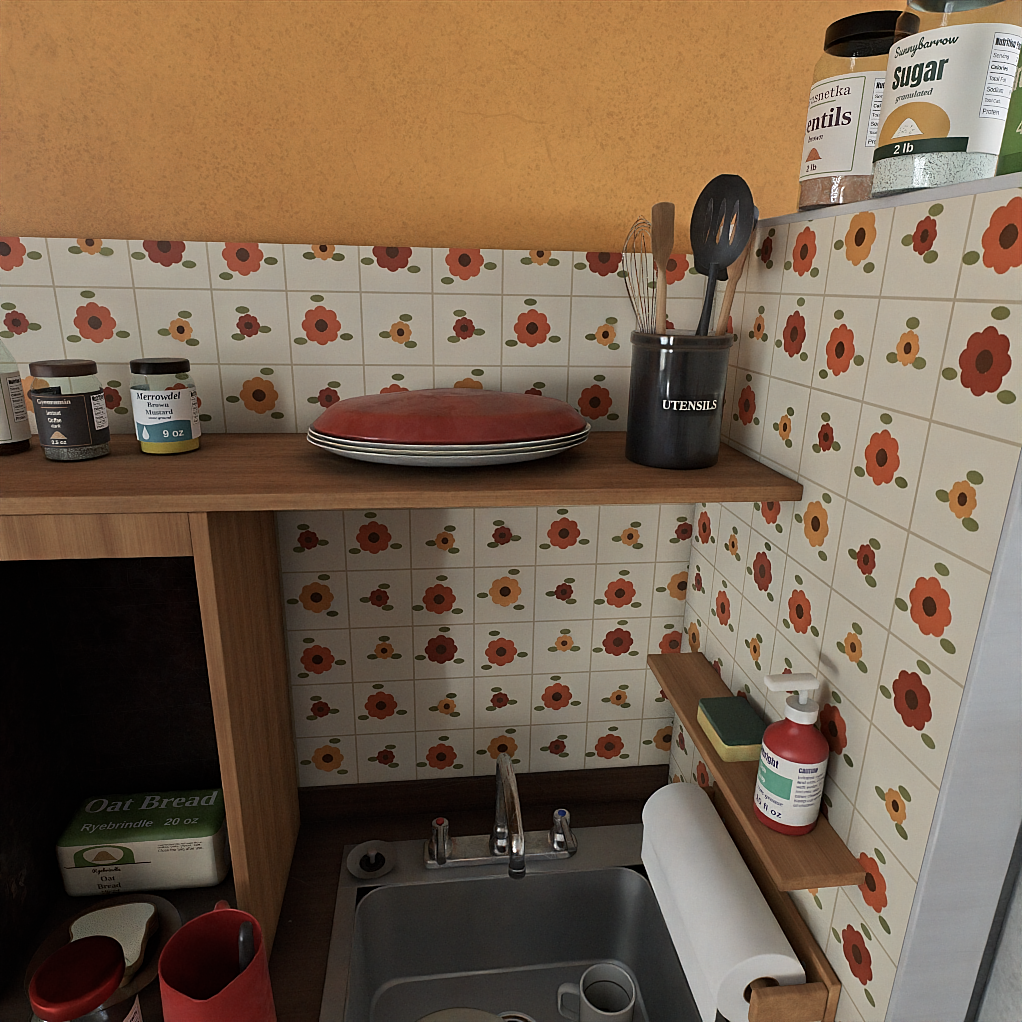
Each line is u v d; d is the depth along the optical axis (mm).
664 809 995
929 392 612
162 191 941
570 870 1151
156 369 863
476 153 973
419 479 812
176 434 890
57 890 1080
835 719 764
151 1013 917
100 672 1102
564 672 1221
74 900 1081
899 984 667
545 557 1152
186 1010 722
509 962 1177
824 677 784
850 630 733
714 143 1005
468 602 1160
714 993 781
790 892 867
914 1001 676
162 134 922
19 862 983
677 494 803
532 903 1154
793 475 842
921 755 630
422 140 960
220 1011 725
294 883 1119
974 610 566
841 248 737
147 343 984
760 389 922
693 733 934
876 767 695
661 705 1265
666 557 1178
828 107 744
